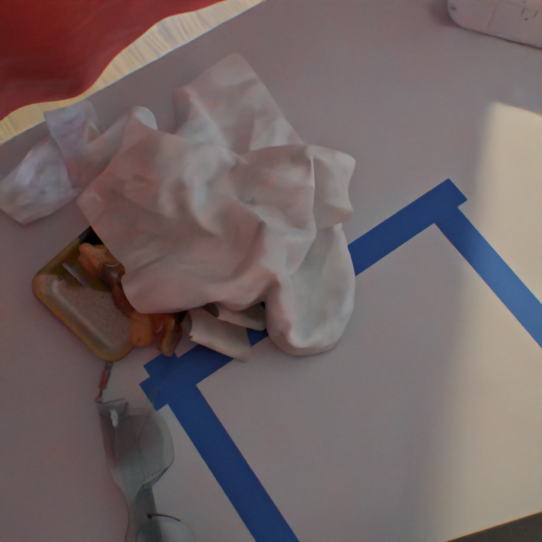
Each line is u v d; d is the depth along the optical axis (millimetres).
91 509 499
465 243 577
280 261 470
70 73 590
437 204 588
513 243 578
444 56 641
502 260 572
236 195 514
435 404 531
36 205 576
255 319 524
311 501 505
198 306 519
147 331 508
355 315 554
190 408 525
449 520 502
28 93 599
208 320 520
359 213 584
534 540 464
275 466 512
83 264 541
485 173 600
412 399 532
